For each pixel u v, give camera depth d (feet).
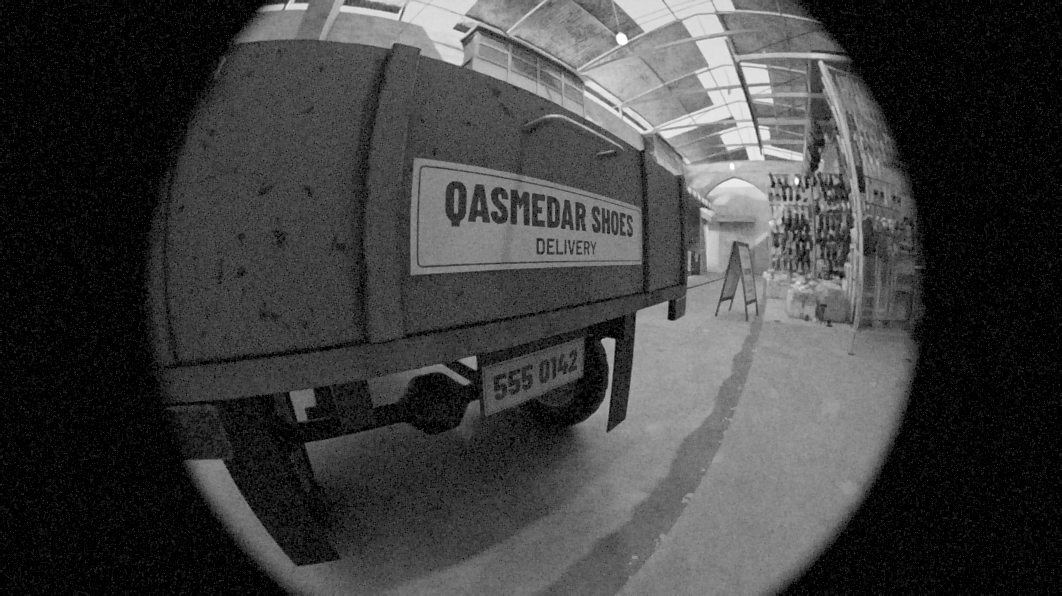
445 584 1.121
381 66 0.589
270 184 0.457
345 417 0.772
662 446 2.772
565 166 1.152
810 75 5.592
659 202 1.820
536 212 1.060
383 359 0.725
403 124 0.653
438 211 0.801
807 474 1.509
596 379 2.866
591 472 2.485
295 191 0.510
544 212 1.088
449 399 2.289
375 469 2.273
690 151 31.750
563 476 2.451
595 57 15.681
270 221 0.474
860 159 3.119
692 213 32.871
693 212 32.750
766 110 18.103
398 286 0.708
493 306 0.967
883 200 4.036
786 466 1.783
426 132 0.738
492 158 0.909
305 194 0.531
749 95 9.144
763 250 35.713
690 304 12.066
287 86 0.413
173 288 0.266
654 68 16.570
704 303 12.229
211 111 0.257
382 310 0.680
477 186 0.881
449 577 1.193
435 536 1.581
